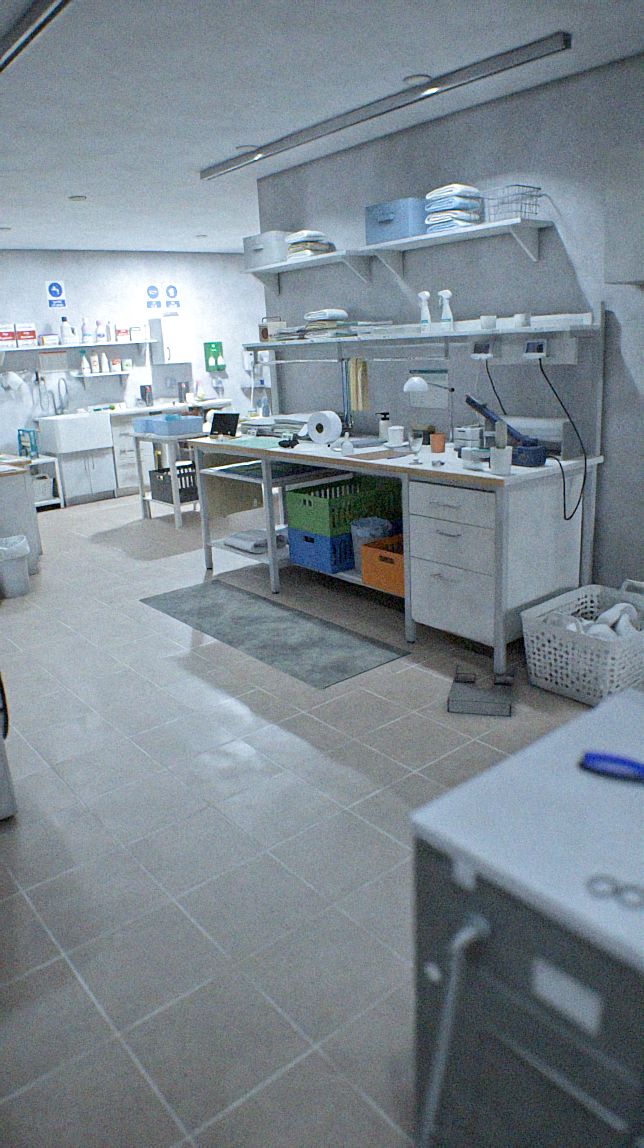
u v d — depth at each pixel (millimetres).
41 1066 1609
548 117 3391
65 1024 1718
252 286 9306
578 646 3032
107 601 4745
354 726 3039
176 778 2735
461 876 976
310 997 1767
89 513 7432
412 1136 1423
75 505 7877
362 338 4245
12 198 5141
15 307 7615
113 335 8165
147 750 2938
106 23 2486
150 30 2573
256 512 7037
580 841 962
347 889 2125
